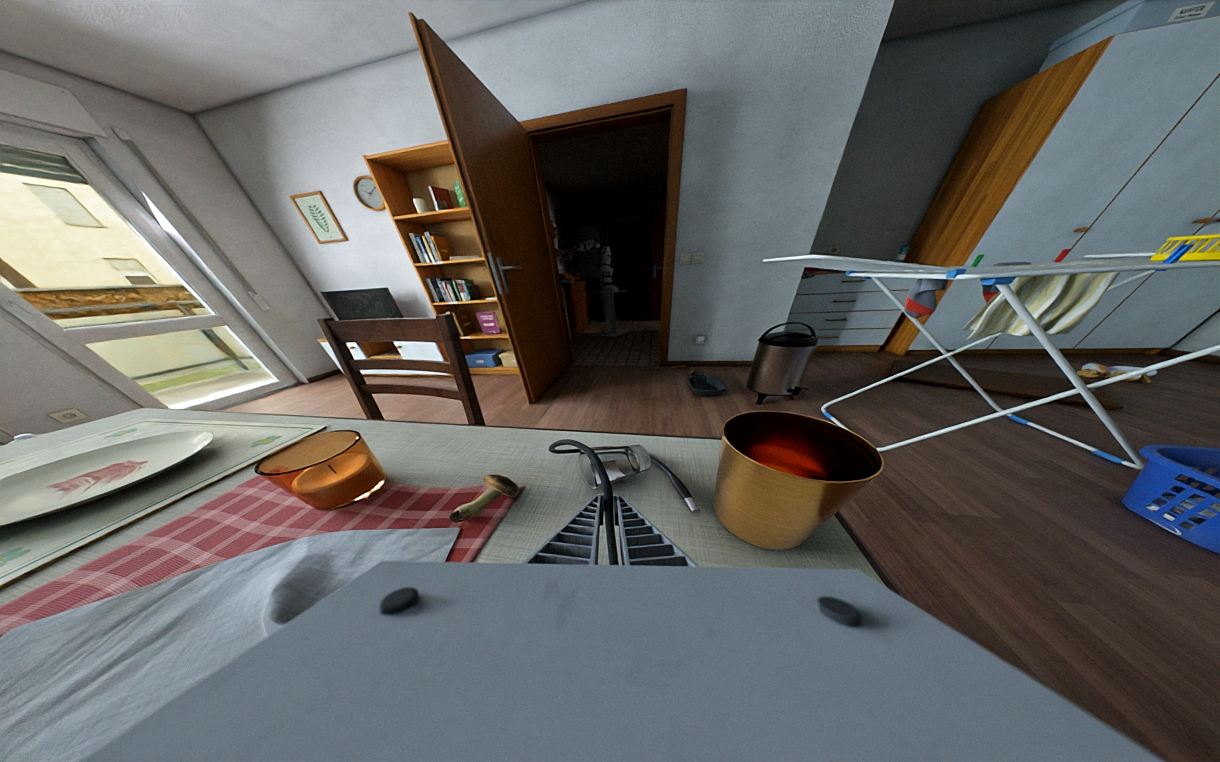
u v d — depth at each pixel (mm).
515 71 1486
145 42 1354
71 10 1186
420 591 57
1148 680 522
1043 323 920
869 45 1235
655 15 1292
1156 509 801
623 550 101
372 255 2283
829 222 2235
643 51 1364
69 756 126
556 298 2172
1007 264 977
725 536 208
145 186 1734
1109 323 1866
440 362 674
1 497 294
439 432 383
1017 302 741
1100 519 827
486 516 240
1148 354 1955
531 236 1703
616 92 1465
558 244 4324
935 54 1673
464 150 1095
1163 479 780
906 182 2020
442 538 221
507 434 367
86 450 394
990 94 1723
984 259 1784
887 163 1980
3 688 150
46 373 1471
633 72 1412
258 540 232
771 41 1276
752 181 1580
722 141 1504
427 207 1965
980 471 1035
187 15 1240
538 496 259
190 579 202
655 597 54
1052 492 928
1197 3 1227
